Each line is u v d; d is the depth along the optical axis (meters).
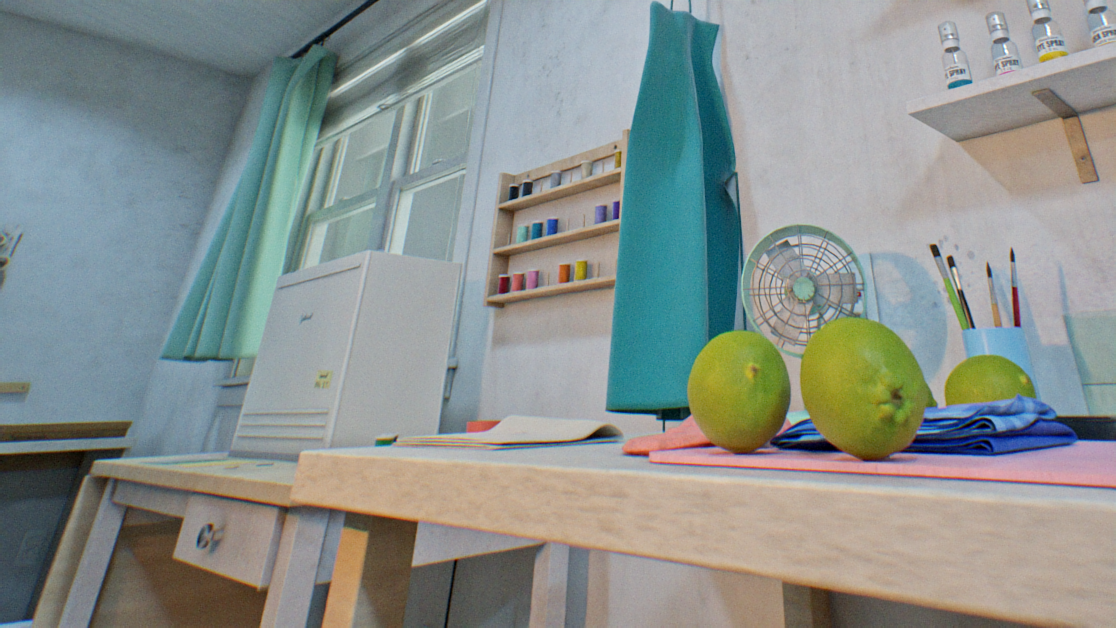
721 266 1.216
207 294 2.484
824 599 0.891
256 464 1.217
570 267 1.495
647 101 1.284
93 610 1.393
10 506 2.689
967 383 0.531
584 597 1.166
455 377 1.623
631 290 1.097
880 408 0.312
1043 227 0.905
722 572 1.023
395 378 1.352
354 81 2.864
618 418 1.257
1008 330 0.781
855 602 0.891
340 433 1.251
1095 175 0.884
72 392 2.916
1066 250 0.878
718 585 1.019
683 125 1.280
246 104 3.730
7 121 3.058
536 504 0.389
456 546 1.035
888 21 1.185
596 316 1.389
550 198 1.604
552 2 1.958
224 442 2.338
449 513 0.434
